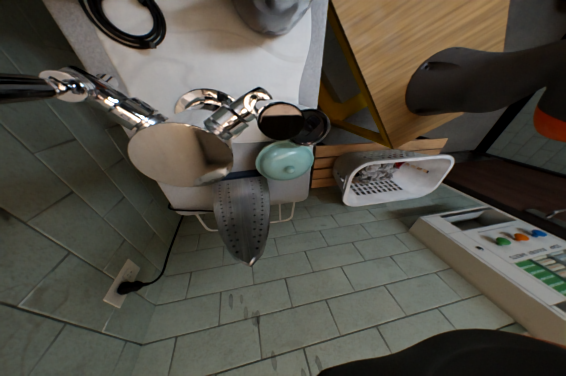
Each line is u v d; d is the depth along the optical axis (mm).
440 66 522
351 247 747
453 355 93
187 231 819
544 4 1130
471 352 89
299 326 500
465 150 1887
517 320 511
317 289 592
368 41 478
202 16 269
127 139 549
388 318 519
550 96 354
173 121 141
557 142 1400
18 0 318
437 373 88
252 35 296
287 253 717
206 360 437
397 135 708
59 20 242
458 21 495
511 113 1607
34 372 254
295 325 502
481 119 1650
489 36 539
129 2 245
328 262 682
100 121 456
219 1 263
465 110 517
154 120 153
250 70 326
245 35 294
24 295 258
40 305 274
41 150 314
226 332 486
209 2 261
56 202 323
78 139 386
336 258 698
